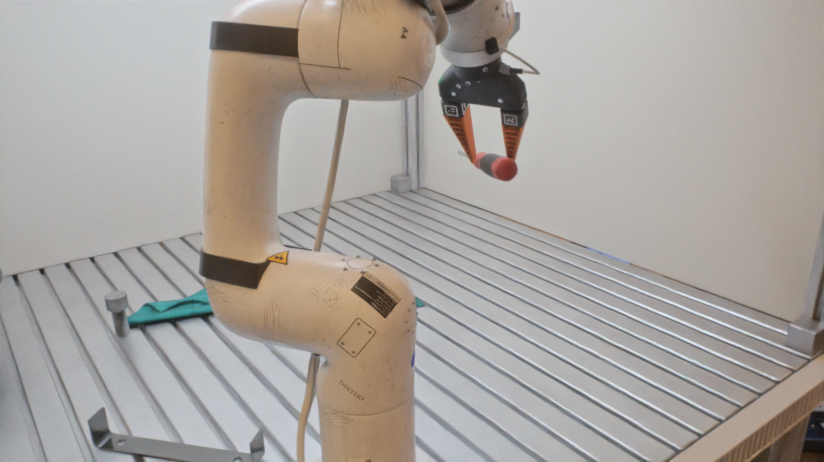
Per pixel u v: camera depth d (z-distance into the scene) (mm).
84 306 1068
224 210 505
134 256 1266
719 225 1040
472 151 886
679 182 1080
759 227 988
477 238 1338
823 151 894
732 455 737
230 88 491
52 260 1226
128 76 1218
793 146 924
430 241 1324
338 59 458
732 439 737
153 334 978
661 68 1062
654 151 1106
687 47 1018
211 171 501
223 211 505
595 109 1185
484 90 766
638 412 781
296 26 465
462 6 568
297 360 903
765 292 1003
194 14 1257
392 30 444
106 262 1240
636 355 906
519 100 762
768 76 930
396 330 483
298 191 1497
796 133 917
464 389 831
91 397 828
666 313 1013
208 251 510
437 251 1265
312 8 464
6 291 1127
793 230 949
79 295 1107
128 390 841
